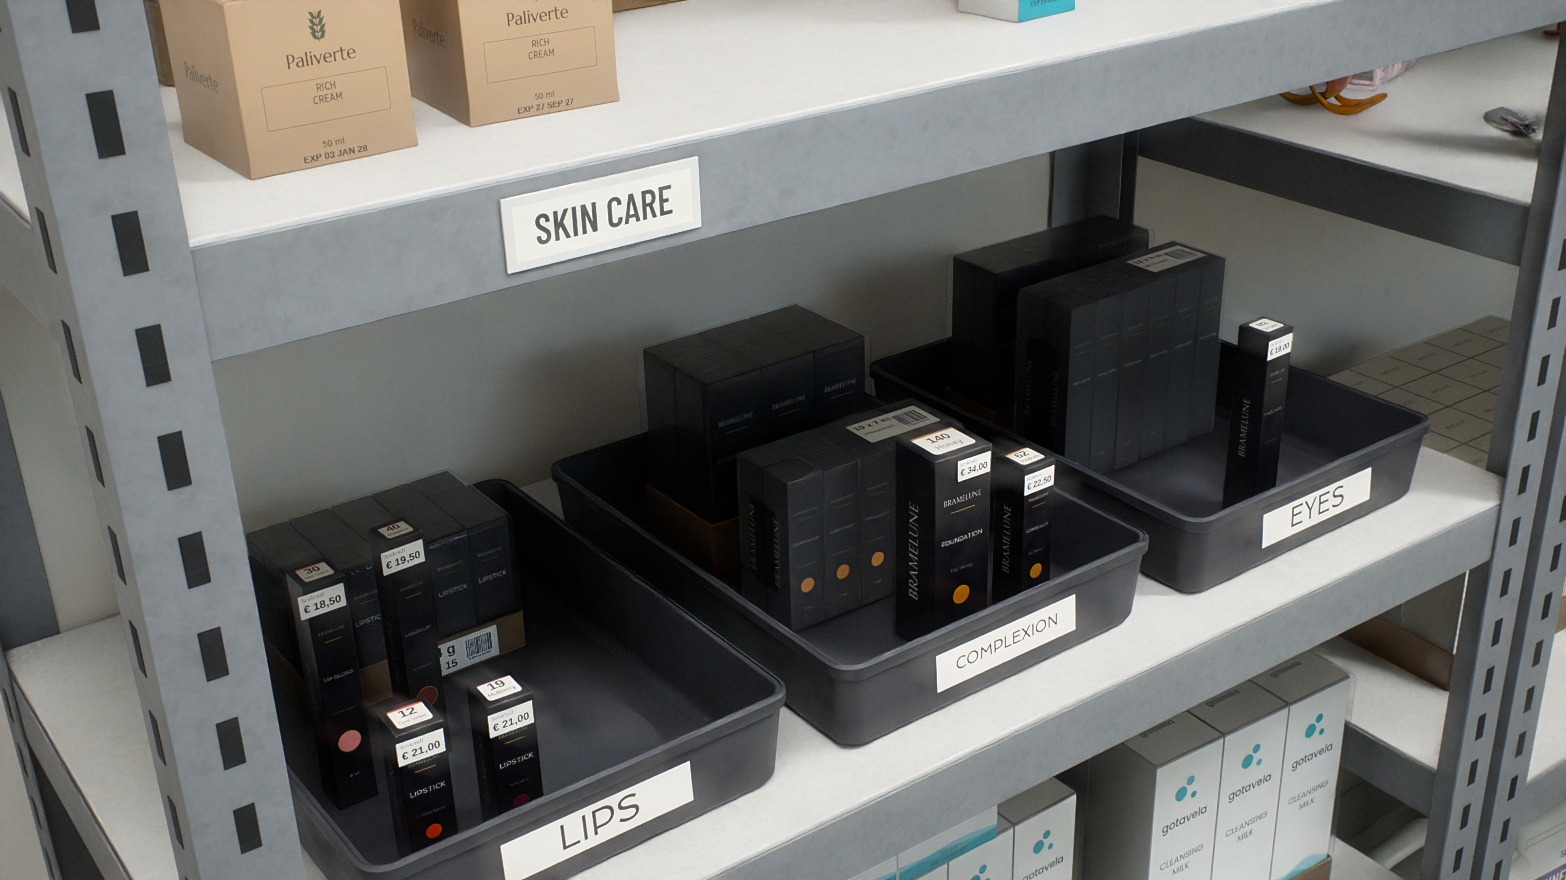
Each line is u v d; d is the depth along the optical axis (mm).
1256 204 1536
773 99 705
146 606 593
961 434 933
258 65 609
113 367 558
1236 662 1001
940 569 935
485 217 620
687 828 838
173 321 564
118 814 862
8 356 955
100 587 1031
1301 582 1031
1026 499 961
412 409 1112
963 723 910
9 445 967
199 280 567
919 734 902
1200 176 1479
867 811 855
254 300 580
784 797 858
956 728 906
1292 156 1243
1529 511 1135
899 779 868
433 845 746
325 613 808
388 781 799
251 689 628
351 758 845
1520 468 1109
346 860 746
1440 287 1749
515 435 1164
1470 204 1136
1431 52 910
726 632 951
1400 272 1699
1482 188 1133
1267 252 1568
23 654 998
